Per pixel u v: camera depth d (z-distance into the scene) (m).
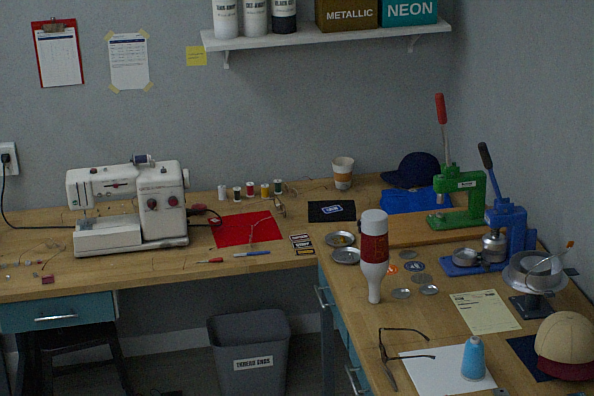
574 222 2.906
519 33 3.161
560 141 2.941
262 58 3.725
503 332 2.689
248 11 3.486
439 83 3.910
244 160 3.895
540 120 3.071
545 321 2.575
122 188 3.386
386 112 3.921
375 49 3.796
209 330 3.774
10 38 3.513
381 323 2.746
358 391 2.630
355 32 3.538
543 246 3.158
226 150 3.861
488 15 3.417
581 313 2.762
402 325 2.734
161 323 4.149
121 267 3.367
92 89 3.652
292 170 3.954
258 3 3.472
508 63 3.282
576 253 2.916
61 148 3.729
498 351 2.610
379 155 3.999
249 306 4.195
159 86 3.696
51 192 3.798
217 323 3.876
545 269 2.704
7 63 3.550
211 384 3.993
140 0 3.543
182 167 3.857
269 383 3.808
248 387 3.798
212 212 3.721
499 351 2.610
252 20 3.497
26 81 3.592
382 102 3.899
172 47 3.640
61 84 3.617
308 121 3.874
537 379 2.495
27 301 3.273
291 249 3.447
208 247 3.477
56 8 3.498
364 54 3.796
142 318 4.121
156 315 4.127
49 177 3.770
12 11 3.474
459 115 3.846
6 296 3.232
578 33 2.744
